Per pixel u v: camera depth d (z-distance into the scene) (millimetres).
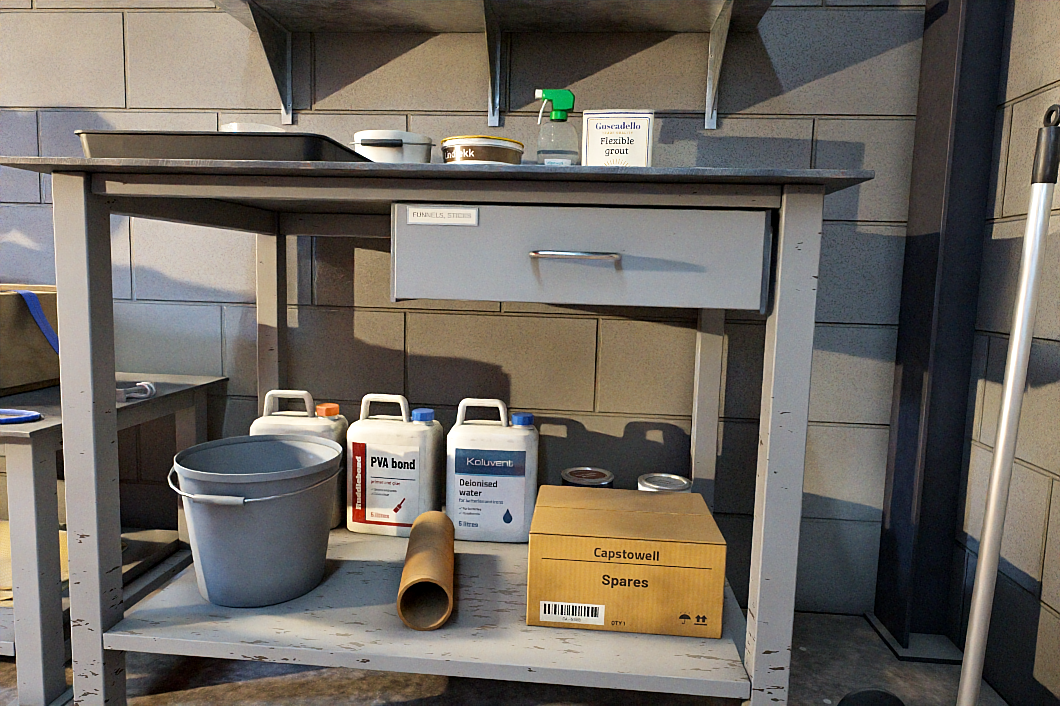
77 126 1638
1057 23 1210
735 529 1602
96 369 987
